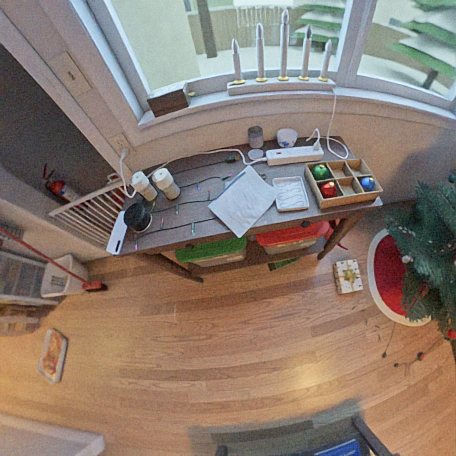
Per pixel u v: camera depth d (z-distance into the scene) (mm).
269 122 607
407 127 691
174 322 1038
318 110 580
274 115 582
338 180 545
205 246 799
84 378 743
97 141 416
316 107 567
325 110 583
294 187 565
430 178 1205
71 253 981
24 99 404
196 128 550
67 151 789
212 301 1116
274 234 831
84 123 339
